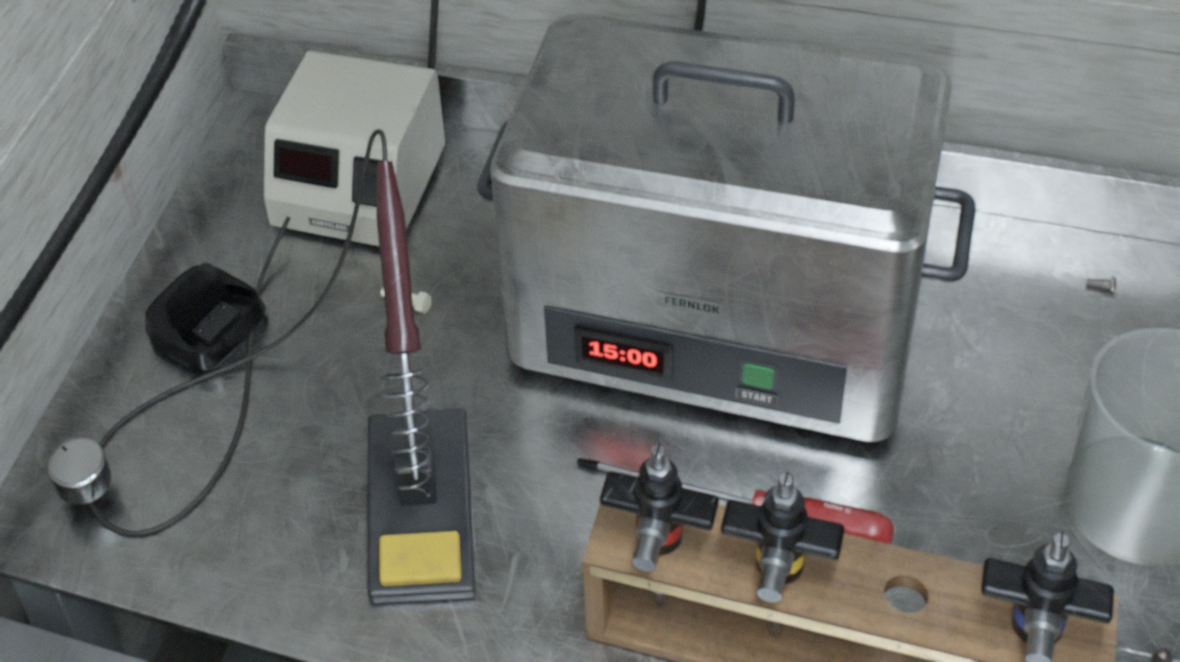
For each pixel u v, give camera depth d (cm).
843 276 101.3
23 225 120.7
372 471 114.2
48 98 120.7
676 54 111.7
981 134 124.5
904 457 110.7
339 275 129.4
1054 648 90.5
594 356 114.4
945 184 124.8
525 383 119.4
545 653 103.9
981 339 116.8
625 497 96.3
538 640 104.6
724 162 103.8
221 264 132.0
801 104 106.7
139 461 118.9
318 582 109.8
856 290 101.7
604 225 106.0
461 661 104.2
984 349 116.1
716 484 111.1
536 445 115.4
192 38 142.4
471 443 116.2
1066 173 120.0
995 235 123.5
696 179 103.1
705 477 111.6
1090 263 120.3
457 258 129.1
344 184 128.5
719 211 102.1
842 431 110.9
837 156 102.9
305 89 132.1
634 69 111.2
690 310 108.3
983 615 92.5
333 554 111.2
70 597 120.8
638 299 109.5
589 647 103.8
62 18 121.5
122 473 118.4
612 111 108.5
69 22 122.5
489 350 122.1
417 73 131.7
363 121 128.5
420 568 107.2
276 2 142.7
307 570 110.5
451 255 129.4
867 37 122.5
